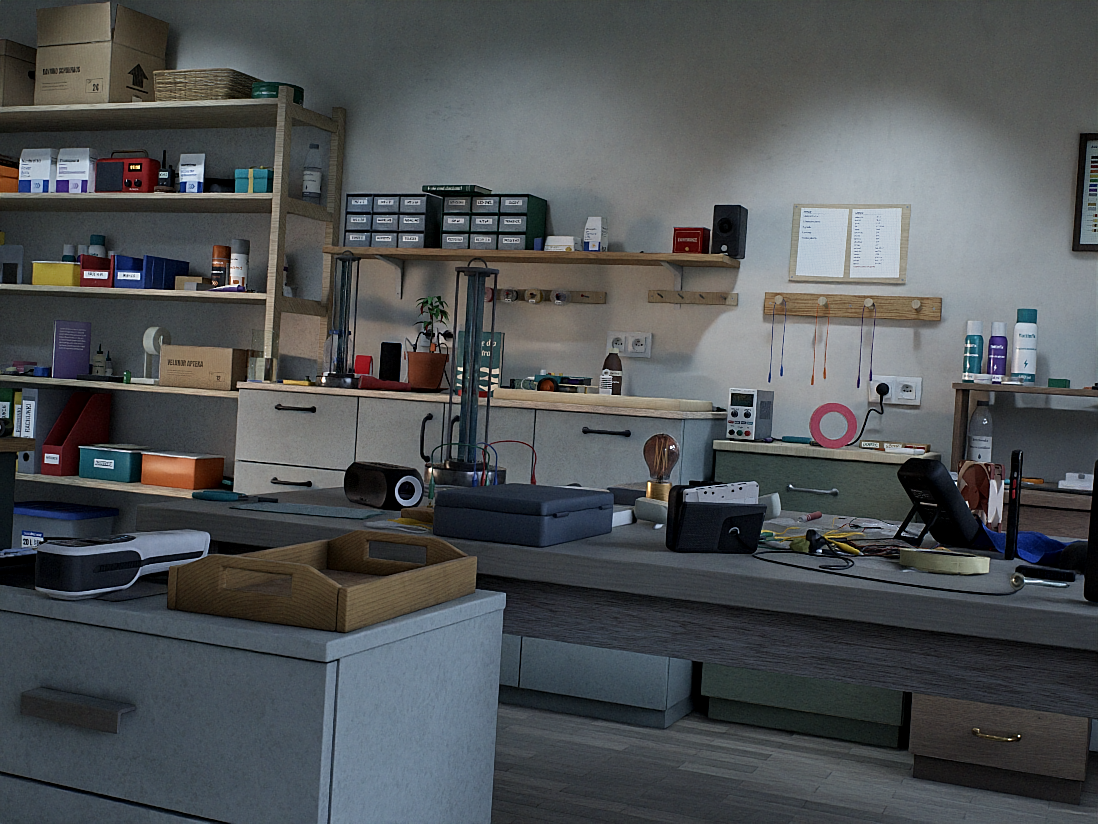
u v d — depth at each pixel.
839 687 3.784
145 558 1.481
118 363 5.289
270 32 5.022
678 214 4.389
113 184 5.018
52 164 5.161
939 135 4.065
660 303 4.412
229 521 1.851
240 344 5.061
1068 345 3.918
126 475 4.915
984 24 4.016
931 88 4.075
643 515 2.053
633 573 1.618
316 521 1.838
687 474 3.832
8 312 5.515
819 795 3.274
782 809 3.145
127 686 1.382
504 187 4.638
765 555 1.766
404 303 4.790
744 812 3.105
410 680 1.439
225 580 1.381
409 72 4.788
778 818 3.076
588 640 1.691
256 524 1.834
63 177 5.129
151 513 1.904
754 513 1.745
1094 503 1.515
